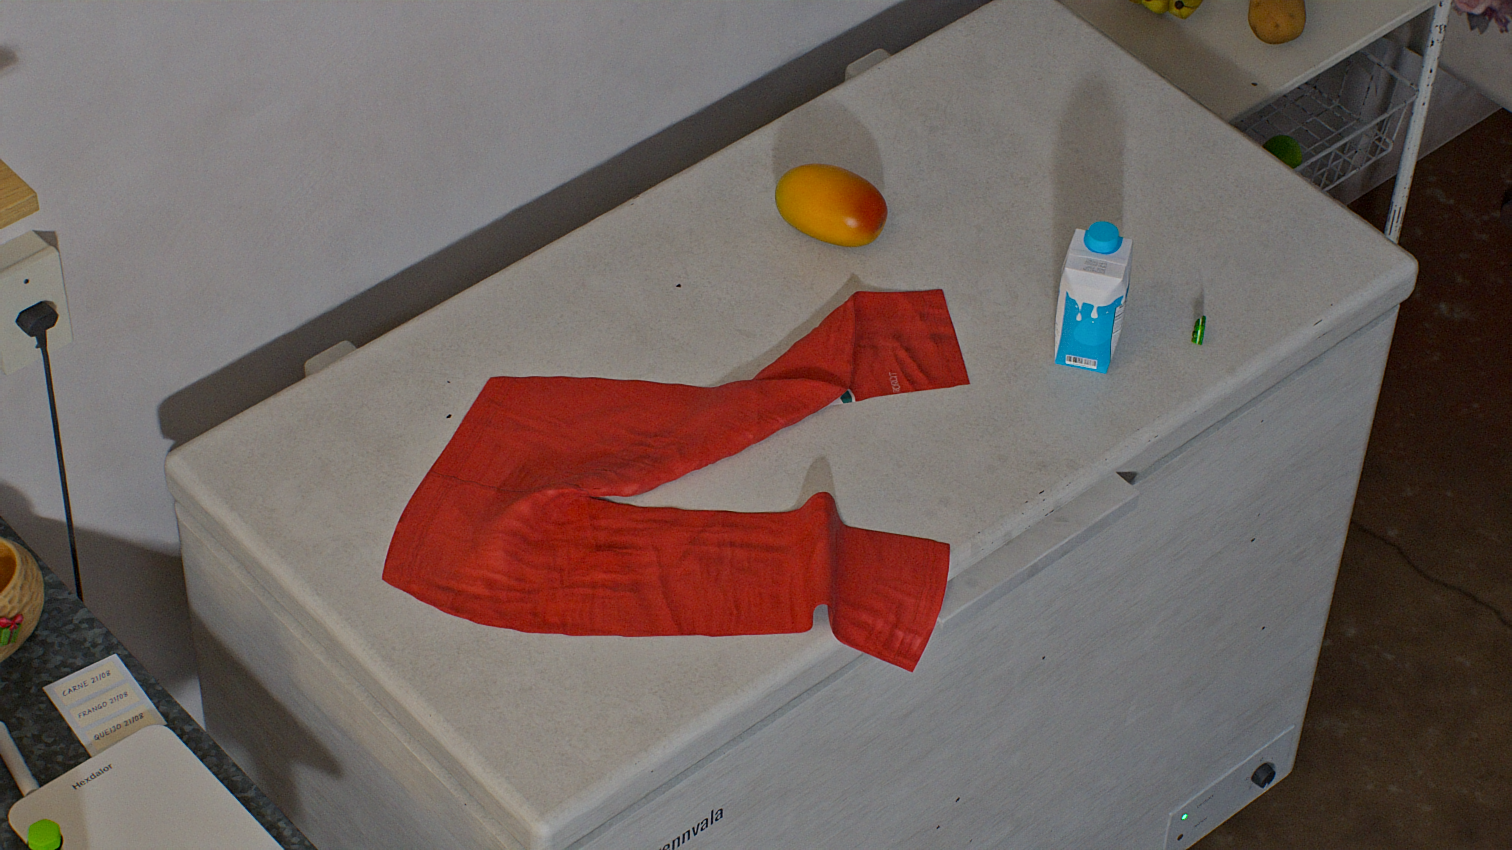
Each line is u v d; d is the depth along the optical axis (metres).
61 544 3.496
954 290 3.535
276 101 3.326
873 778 3.445
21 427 3.352
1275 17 3.905
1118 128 3.714
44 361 3.240
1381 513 4.596
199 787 3.133
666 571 3.259
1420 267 4.922
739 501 3.325
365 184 3.488
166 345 3.426
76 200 3.219
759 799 3.305
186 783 3.135
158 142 3.248
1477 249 4.952
